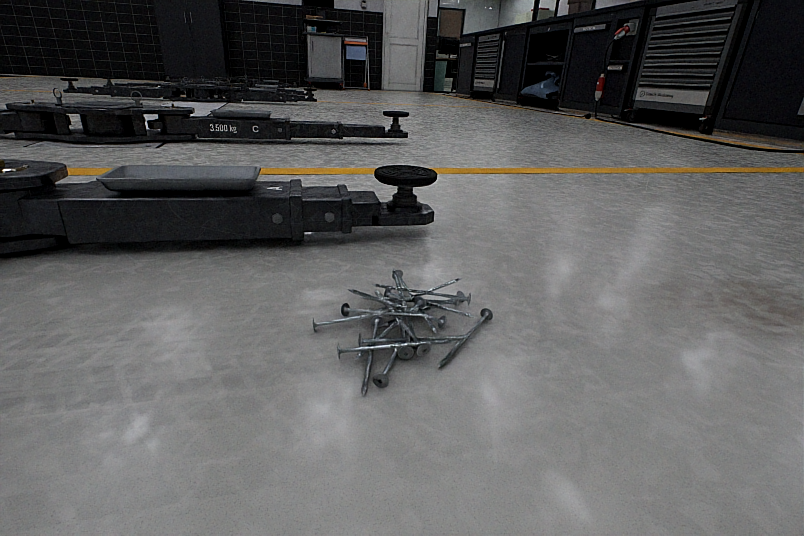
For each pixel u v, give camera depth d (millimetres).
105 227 726
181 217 744
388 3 8505
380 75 8914
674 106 3596
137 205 722
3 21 7178
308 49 7603
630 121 4081
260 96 4026
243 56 8197
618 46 4207
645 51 3852
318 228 815
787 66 2776
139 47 7757
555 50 5753
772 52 2856
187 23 7392
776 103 2850
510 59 6113
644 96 3885
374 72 8863
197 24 7434
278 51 8302
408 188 859
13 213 696
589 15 4486
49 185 736
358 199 837
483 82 6973
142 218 732
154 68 7935
